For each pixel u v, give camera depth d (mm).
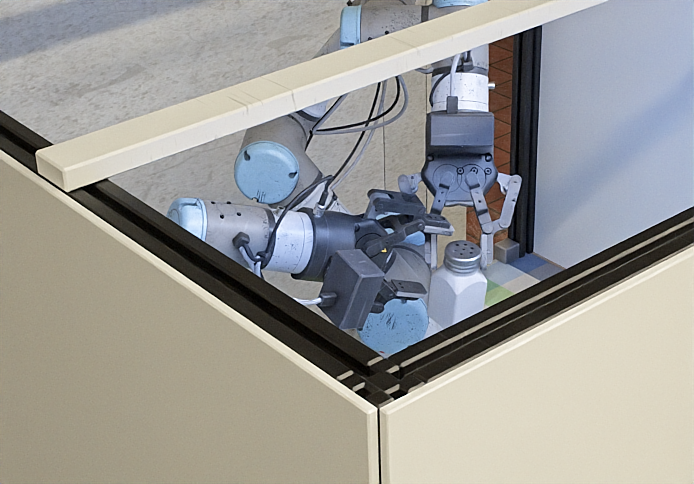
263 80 938
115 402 873
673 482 836
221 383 747
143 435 856
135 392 843
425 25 1018
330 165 2400
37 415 996
